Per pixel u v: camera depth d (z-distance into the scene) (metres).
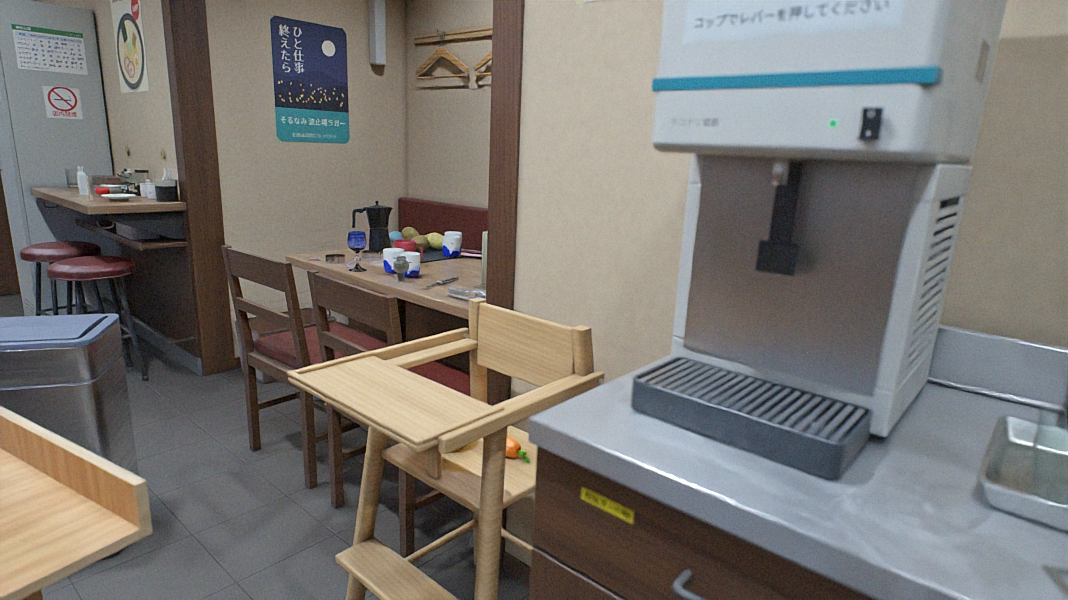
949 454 0.722
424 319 3.150
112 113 3.389
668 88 0.717
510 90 1.453
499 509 1.126
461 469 1.283
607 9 1.262
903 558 0.528
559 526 0.781
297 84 3.142
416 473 1.270
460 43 3.281
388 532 1.907
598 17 1.279
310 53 3.161
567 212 1.413
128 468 1.839
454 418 1.028
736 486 0.632
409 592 1.231
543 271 1.490
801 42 0.616
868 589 0.530
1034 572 0.518
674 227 1.240
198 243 2.922
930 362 0.910
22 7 3.088
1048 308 0.873
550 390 1.205
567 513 0.768
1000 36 0.860
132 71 3.084
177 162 2.859
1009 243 0.890
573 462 0.748
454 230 3.427
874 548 0.540
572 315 1.452
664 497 0.655
